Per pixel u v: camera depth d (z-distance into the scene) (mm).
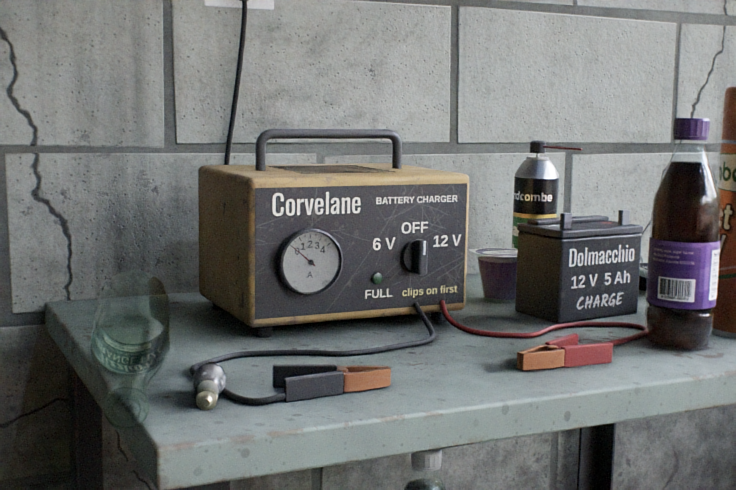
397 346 910
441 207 996
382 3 1217
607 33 1365
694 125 904
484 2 1279
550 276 1032
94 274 1114
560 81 1343
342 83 1209
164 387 782
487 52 1289
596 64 1364
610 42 1369
